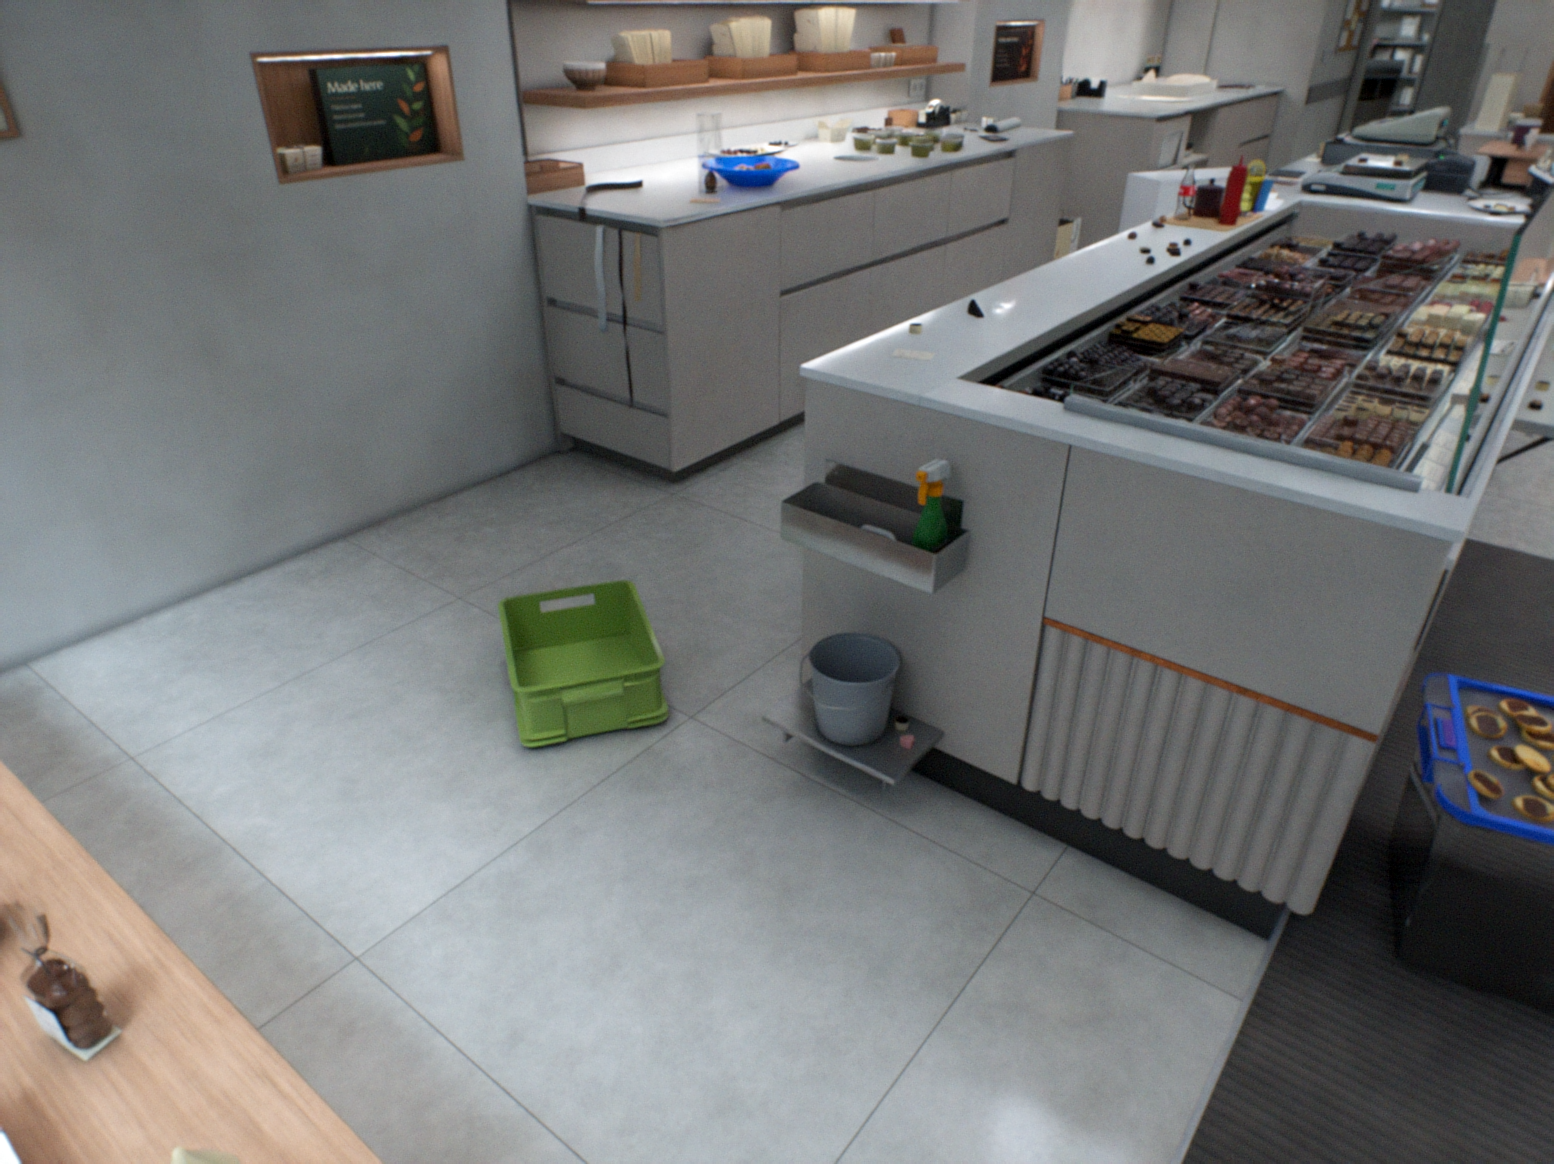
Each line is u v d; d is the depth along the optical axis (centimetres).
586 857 206.0
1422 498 150.3
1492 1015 175.4
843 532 194.9
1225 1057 168.0
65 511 260.3
